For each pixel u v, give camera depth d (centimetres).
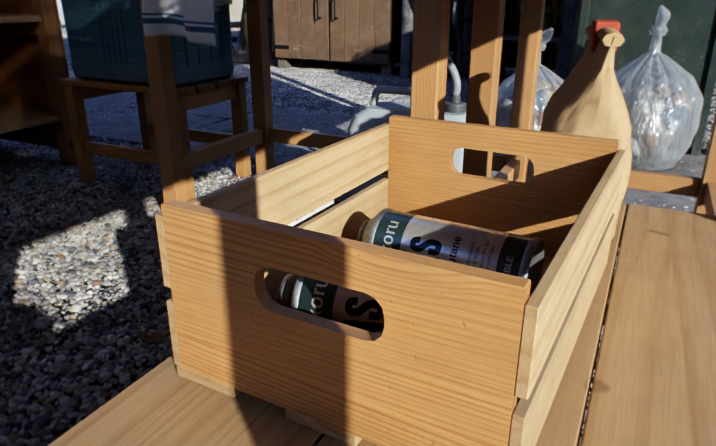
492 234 56.5
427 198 73.9
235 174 183.3
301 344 40.2
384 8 381.4
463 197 71.5
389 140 73.9
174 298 45.3
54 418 78.7
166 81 132.5
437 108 92.8
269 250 38.9
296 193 57.9
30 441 75.6
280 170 54.8
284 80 374.0
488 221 70.9
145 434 41.9
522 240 55.1
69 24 158.5
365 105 293.1
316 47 411.6
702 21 194.7
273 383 42.8
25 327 100.0
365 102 302.1
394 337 36.1
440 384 35.5
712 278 65.3
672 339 53.8
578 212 65.3
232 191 49.4
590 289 54.5
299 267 38.1
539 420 39.0
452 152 70.6
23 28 182.0
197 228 41.6
